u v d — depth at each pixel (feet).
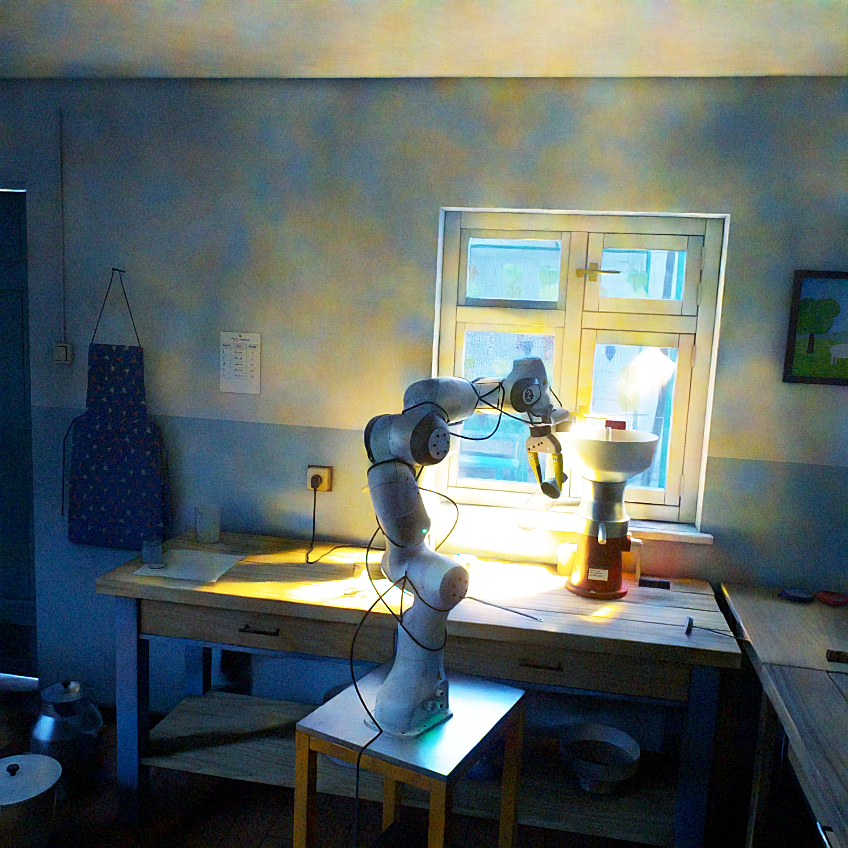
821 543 8.377
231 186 9.019
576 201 8.368
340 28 7.092
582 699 9.070
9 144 9.440
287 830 8.268
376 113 8.621
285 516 9.430
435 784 5.515
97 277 9.461
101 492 9.589
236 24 7.116
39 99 9.297
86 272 9.478
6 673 11.234
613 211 8.327
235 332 9.225
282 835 8.187
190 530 9.496
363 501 9.230
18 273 10.310
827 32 6.633
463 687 6.747
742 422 8.360
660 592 8.119
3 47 8.126
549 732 9.193
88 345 9.599
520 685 7.284
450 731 6.036
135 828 8.188
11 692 10.819
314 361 9.115
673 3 6.176
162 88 9.014
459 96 8.442
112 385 9.402
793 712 5.739
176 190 9.143
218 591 7.569
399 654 6.246
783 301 8.133
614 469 7.527
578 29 6.837
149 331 9.432
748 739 8.788
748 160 8.019
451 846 6.888
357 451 9.164
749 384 8.298
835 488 8.280
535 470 7.337
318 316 9.036
